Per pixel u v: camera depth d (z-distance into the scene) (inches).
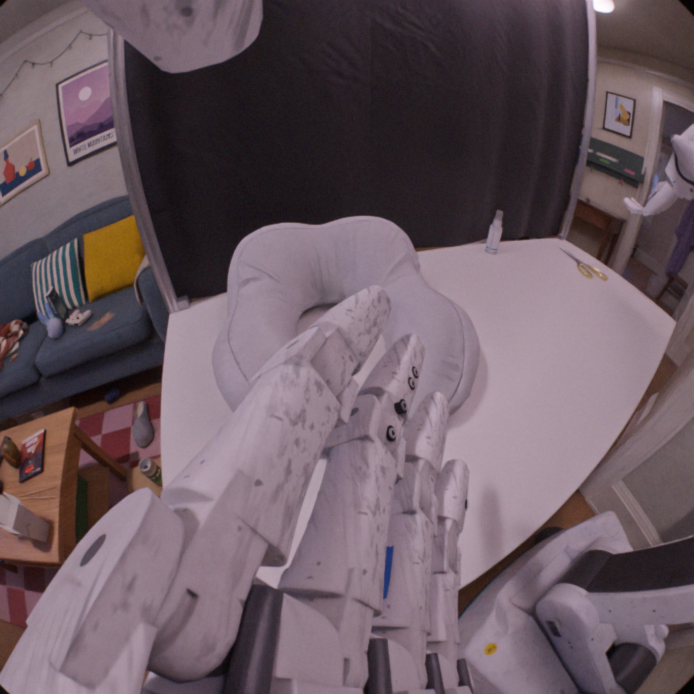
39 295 36.62
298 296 14.63
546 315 16.70
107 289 43.10
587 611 8.01
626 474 23.09
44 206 37.62
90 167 39.78
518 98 16.11
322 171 16.17
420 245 23.73
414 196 20.40
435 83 14.02
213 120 11.72
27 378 30.89
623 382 11.84
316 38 9.86
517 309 17.12
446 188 20.32
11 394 30.82
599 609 7.53
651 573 5.59
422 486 2.38
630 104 32.86
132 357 42.27
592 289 20.13
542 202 25.80
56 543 12.84
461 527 2.59
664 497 16.53
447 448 10.23
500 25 10.46
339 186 17.39
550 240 29.09
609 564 9.99
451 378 10.03
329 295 16.45
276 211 17.04
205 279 17.61
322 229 15.35
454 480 2.97
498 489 8.73
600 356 13.58
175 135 11.04
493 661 9.88
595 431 9.86
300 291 14.77
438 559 2.11
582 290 19.79
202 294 18.32
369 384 2.71
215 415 11.45
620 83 31.05
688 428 14.49
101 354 37.51
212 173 13.74
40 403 36.06
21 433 20.63
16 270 34.25
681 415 15.41
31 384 32.36
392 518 2.06
